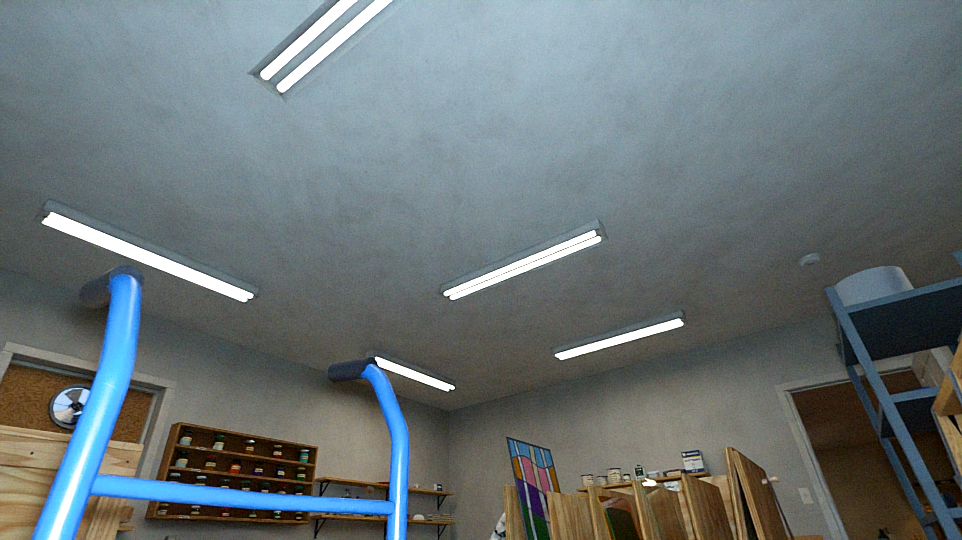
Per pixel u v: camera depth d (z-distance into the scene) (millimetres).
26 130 2125
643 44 1905
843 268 3501
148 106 2047
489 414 5805
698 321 4176
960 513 1551
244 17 1742
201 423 3674
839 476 8582
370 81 1992
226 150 2276
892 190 2759
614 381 5051
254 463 3896
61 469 356
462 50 1892
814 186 2697
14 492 1107
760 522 1344
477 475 5558
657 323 4022
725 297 3810
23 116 2062
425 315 3840
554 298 3694
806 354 4140
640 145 2369
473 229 2894
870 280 2304
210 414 3752
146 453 3307
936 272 3616
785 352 4238
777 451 3980
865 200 2827
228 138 2214
